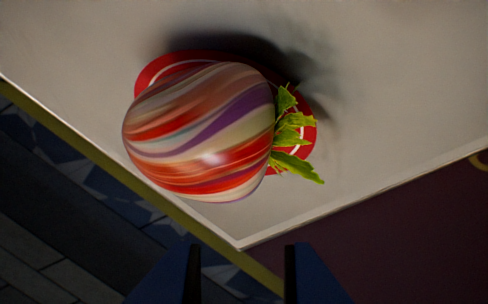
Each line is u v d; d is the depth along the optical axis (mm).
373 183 372
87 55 360
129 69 360
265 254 1800
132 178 1742
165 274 221
